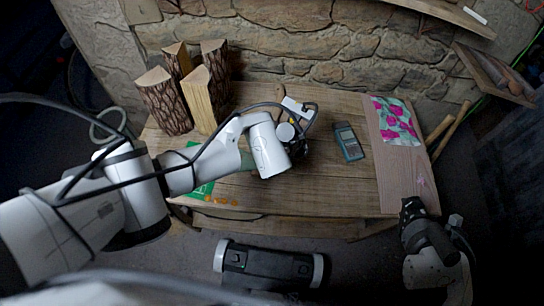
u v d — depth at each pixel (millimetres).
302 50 728
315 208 597
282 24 645
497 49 521
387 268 1178
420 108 884
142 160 250
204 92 525
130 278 74
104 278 76
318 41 694
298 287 1006
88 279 77
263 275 1020
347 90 867
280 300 59
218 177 354
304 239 1294
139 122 1186
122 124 773
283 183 634
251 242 1283
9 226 87
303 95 810
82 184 180
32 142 1619
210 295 65
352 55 713
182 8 605
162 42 728
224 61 642
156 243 1250
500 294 951
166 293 1094
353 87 852
